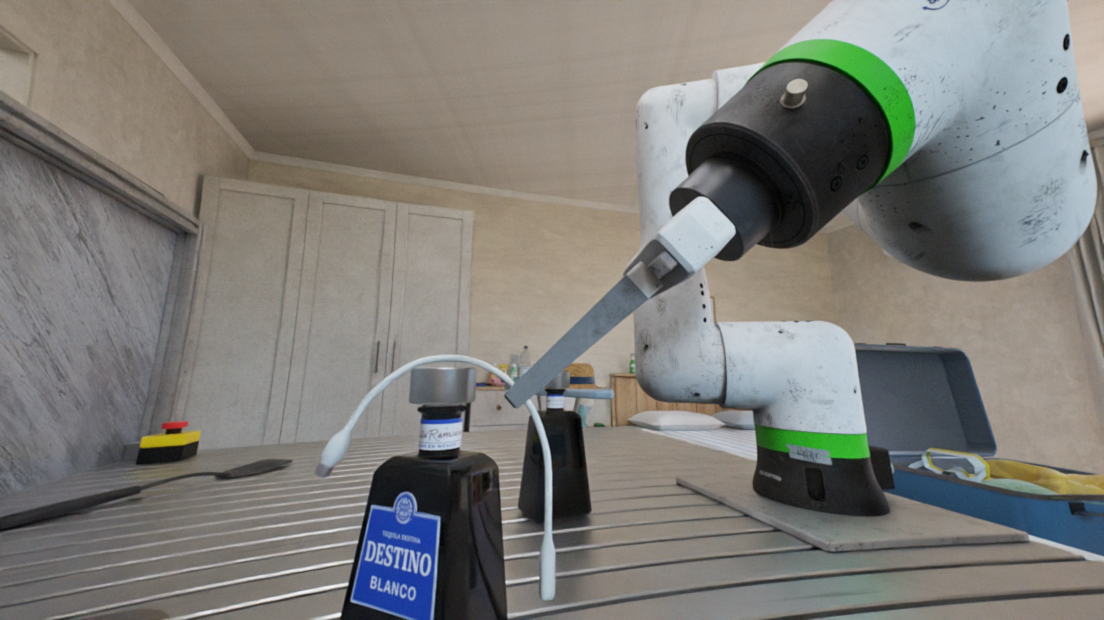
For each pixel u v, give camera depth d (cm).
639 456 94.0
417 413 272.1
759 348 61.9
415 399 25.2
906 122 24.0
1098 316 289.4
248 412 248.2
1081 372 306.3
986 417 194.4
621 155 314.2
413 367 25.8
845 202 25.5
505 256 366.5
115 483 81.4
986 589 41.5
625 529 50.2
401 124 280.1
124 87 207.0
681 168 66.9
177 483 78.1
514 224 373.5
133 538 52.9
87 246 88.6
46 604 39.4
